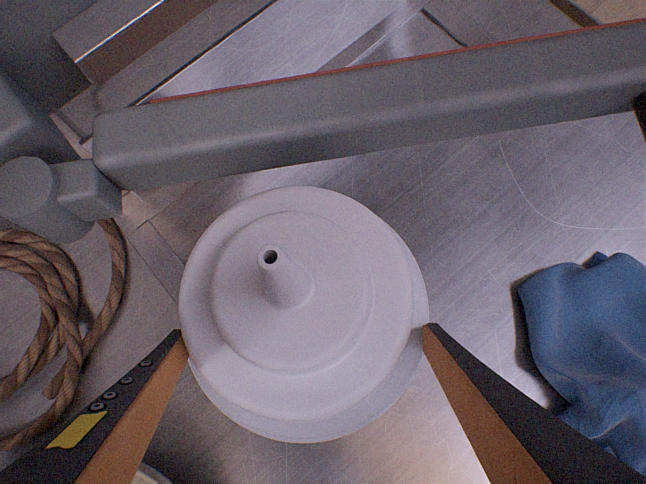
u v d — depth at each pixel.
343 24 0.371
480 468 0.335
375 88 0.178
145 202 0.407
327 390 0.133
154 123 0.181
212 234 0.148
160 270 0.389
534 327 0.344
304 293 0.125
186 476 0.348
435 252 0.380
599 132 0.398
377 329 0.136
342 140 0.184
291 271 0.110
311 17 0.339
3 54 0.197
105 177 0.187
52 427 0.365
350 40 0.394
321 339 0.126
